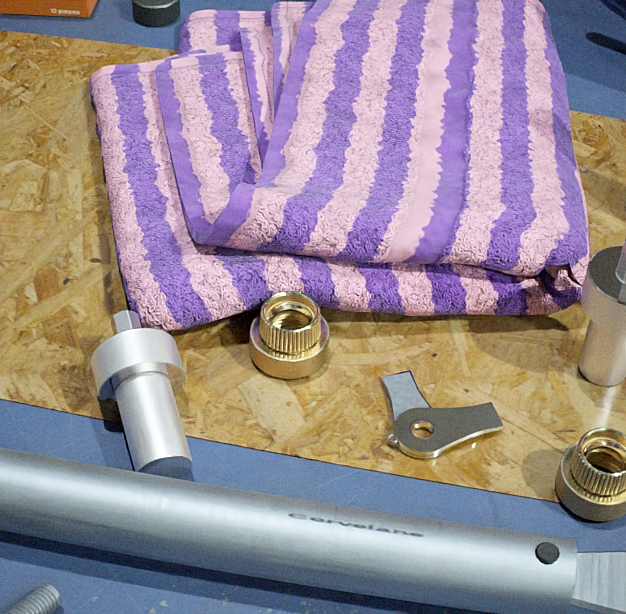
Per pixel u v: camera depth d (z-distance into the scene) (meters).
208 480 0.431
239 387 0.460
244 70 0.569
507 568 0.375
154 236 0.488
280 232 0.456
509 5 0.607
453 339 0.481
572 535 0.419
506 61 0.568
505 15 0.599
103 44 0.618
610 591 0.379
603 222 0.534
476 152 0.512
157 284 0.466
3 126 0.567
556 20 0.652
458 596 0.378
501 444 0.445
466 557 0.376
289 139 0.513
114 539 0.388
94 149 0.557
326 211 0.459
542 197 0.484
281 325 0.476
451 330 0.485
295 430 0.447
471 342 0.480
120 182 0.519
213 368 0.466
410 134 0.519
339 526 0.382
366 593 0.386
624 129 0.583
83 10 0.633
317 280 0.465
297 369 0.458
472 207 0.472
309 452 0.440
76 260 0.505
